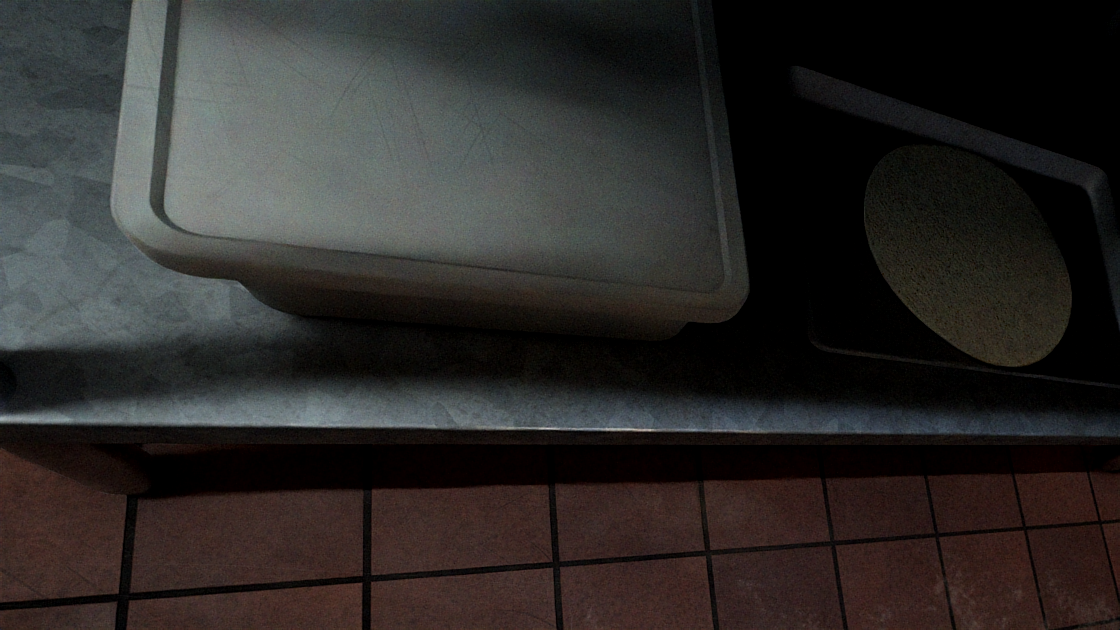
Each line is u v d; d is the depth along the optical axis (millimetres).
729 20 669
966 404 673
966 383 680
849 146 695
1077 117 908
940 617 825
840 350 588
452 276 378
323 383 426
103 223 397
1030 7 929
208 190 339
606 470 689
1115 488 1035
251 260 336
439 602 591
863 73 737
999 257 748
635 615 663
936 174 738
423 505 606
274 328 422
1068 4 1011
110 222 399
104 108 413
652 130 471
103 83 416
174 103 343
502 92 427
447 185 395
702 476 735
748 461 765
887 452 857
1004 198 781
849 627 766
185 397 392
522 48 442
